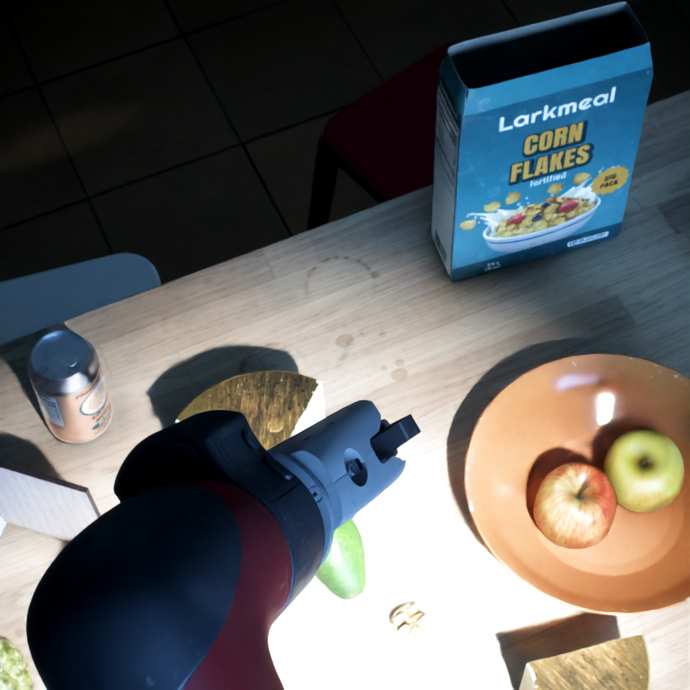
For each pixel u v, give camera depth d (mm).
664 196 1701
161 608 648
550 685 1306
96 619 644
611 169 1565
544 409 1524
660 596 1406
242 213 2842
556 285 1642
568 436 1531
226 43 3065
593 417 1533
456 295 1638
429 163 2064
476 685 1412
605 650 1321
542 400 1523
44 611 657
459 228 1567
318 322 1623
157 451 764
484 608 1451
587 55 1514
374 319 1624
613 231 1661
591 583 1438
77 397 1472
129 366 1600
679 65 3010
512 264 1651
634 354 1594
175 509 696
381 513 1505
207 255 2794
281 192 2866
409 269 1656
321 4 3116
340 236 1681
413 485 1521
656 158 1729
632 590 1427
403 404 1569
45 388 1461
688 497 1492
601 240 1668
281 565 736
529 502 1497
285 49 3053
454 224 1560
